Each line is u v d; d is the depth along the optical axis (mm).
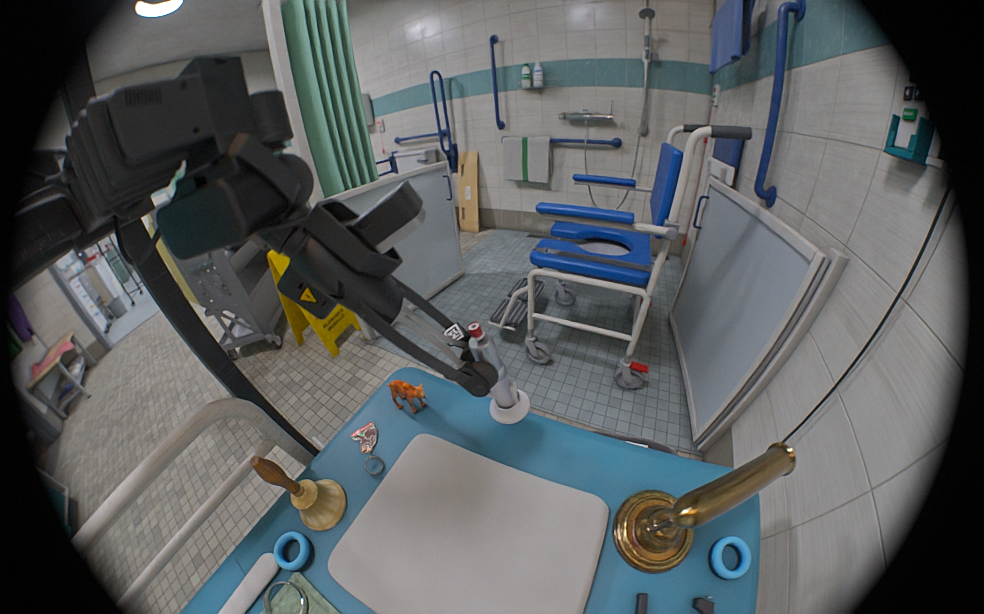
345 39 831
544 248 958
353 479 347
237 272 1148
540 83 1590
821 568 144
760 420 494
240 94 101
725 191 760
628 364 961
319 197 966
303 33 665
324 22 706
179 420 955
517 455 372
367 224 180
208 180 108
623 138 1629
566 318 1438
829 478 220
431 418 435
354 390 1154
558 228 1113
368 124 2405
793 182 478
